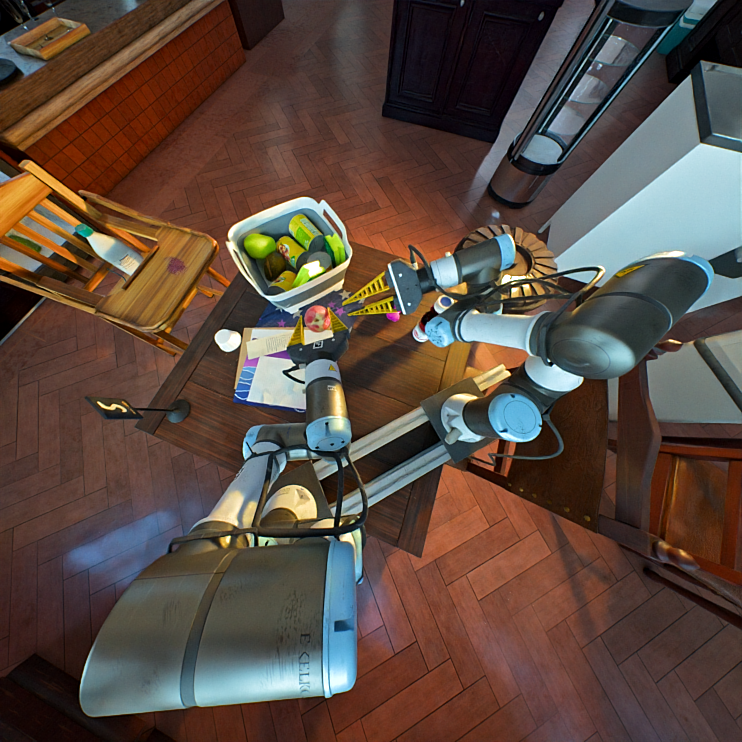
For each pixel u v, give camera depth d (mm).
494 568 1108
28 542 1120
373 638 1021
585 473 482
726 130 816
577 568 1112
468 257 375
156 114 2006
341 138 2159
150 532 1139
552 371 363
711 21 2311
